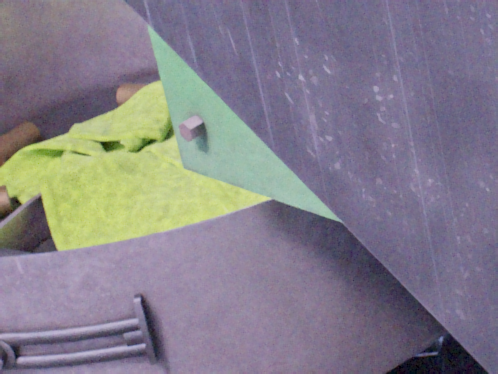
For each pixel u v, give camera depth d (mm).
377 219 657
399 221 647
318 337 1151
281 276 1120
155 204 1436
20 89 1719
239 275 1107
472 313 639
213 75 698
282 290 1124
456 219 620
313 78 647
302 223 1113
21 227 1414
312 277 1132
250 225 1095
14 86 1713
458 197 613
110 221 1432
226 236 1092
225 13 671
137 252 1081
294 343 1143
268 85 671
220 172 978
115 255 1080
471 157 597
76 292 1091
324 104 649
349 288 1151
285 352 1143
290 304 1131
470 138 593
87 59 1753
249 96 685
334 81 637
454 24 572
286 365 1147
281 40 651
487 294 627
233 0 663
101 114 1690
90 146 1538
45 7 1710
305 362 1153
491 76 570
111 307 1097
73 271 1084
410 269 656
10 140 1602
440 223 628
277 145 686
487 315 632
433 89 596
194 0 683
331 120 650
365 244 671
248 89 683
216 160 976
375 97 623
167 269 1090
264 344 1134
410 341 1201
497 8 552
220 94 701
